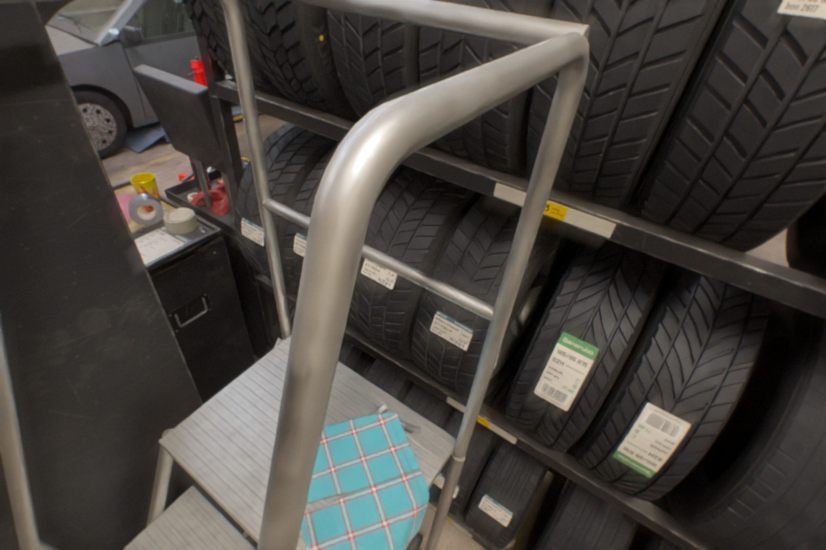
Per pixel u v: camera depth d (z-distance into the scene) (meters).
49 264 0.669
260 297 1.662
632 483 0.893
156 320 0.878
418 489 0.867
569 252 1.523
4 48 0.527
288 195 1.218
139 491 1.041
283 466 0.254
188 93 1.367
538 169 0.505
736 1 0.464
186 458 0.891
